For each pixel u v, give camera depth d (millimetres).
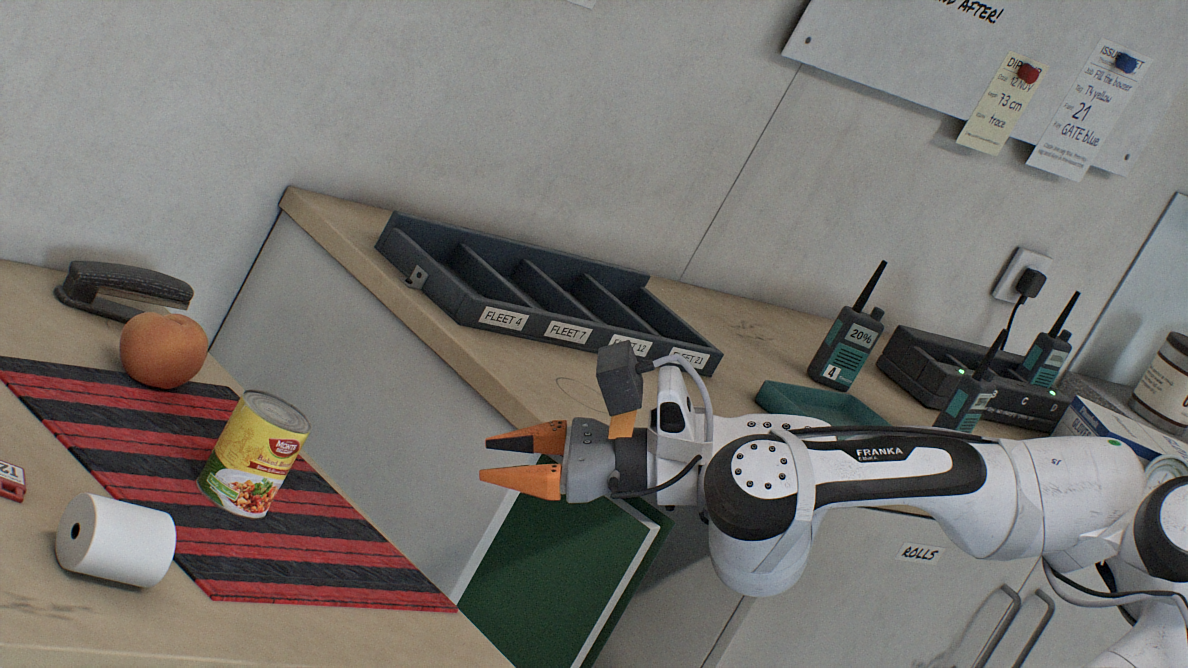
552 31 3397
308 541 2770
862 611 3501
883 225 4012
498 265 3335
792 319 3921
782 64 3690
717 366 3496
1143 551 2595
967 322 4273
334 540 2806
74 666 2339
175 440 2831
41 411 2726
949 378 3838
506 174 3480
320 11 3156
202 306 3285
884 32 3741
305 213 3233
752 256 3866
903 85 3826
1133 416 4449
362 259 3161
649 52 3522
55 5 2930
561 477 2694
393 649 2651
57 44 2958
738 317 3775
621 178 3615
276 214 3279
